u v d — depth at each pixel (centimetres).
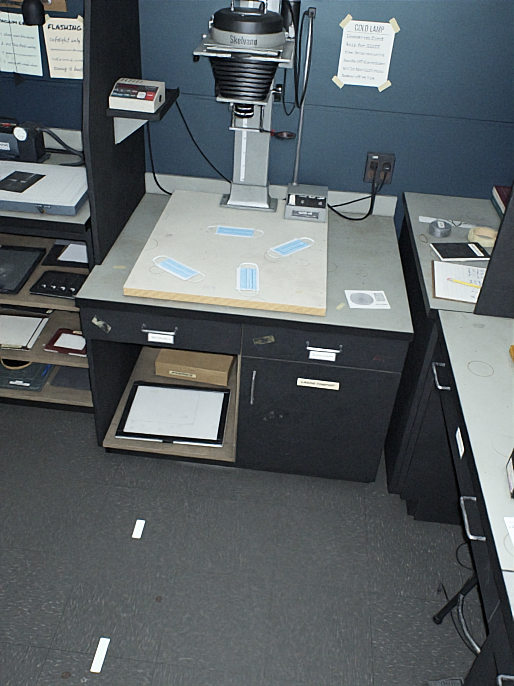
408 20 209.7
